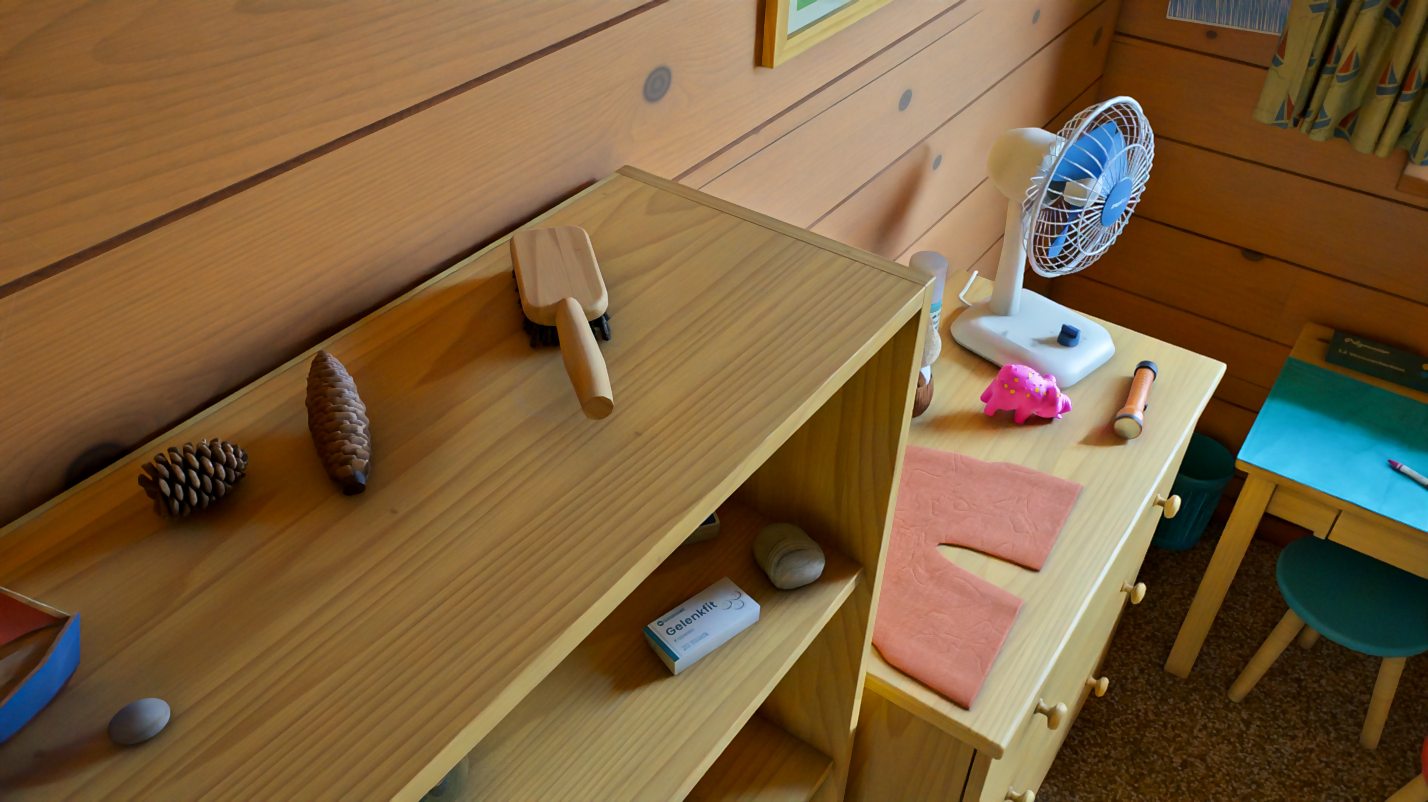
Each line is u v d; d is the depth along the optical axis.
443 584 0.571
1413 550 1.758
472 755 0.833
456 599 0.563
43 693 0.492
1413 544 1.753
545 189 0.890
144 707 0.494
